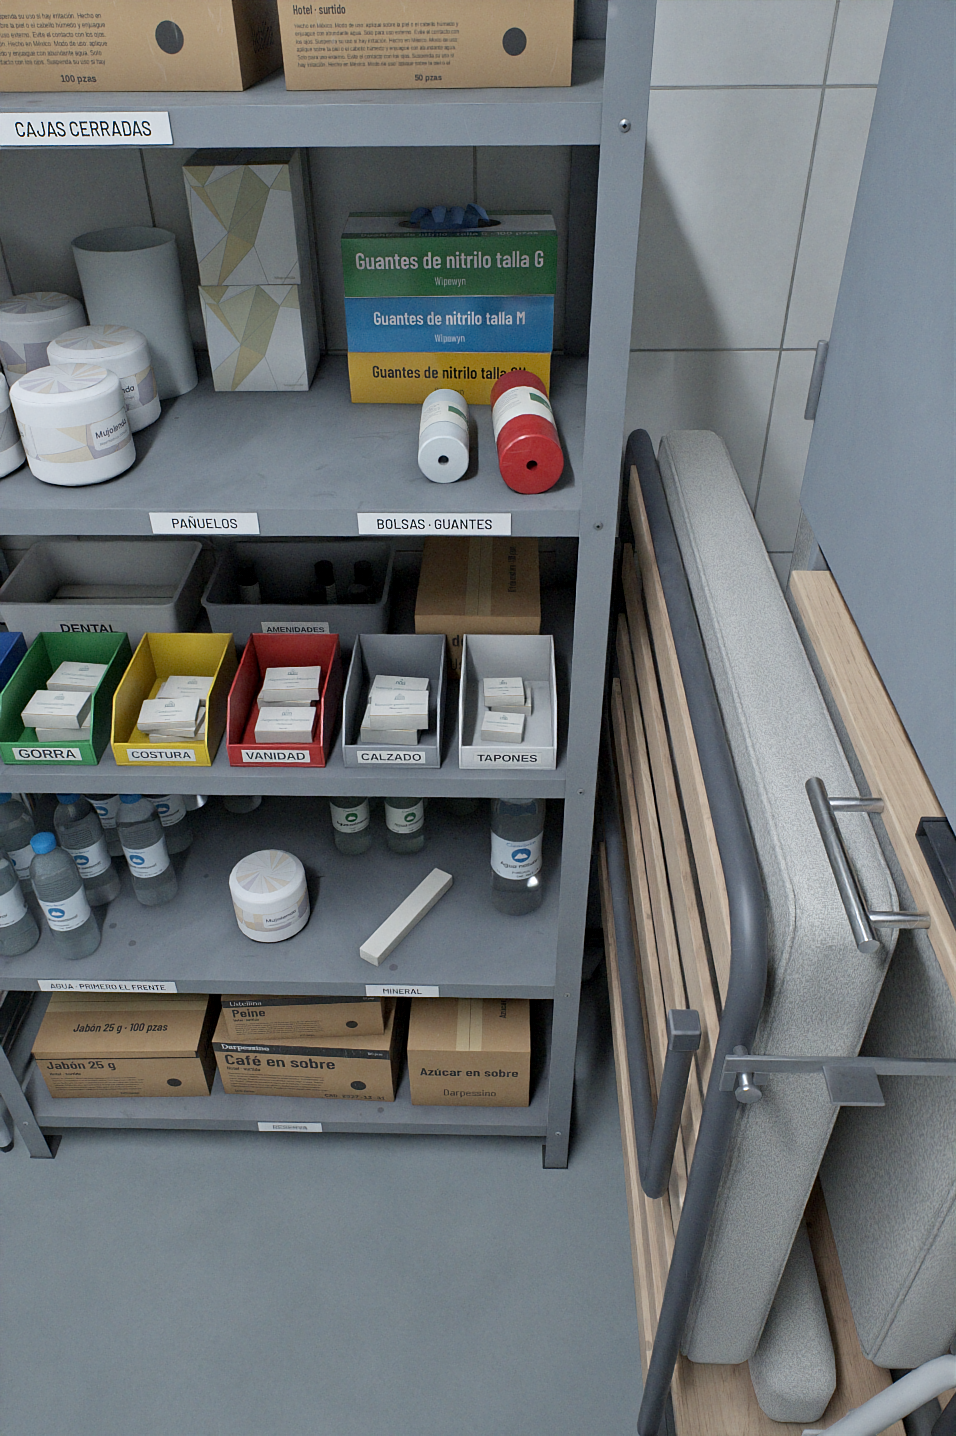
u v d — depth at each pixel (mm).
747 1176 919
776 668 941
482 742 1319
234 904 1547
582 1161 1795
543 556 1608
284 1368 1548
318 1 868
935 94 602
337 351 1430
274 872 1544
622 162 864
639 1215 1324
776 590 1053
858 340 731
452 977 1514
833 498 784
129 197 1319
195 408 1273
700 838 894
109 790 1300
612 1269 1654
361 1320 1599
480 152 1279
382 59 893
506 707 1351
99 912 1619
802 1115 859
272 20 993
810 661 1350
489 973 1519
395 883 1659
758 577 1065
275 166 1163
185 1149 1820
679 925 996
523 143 860
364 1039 1683
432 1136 1834
